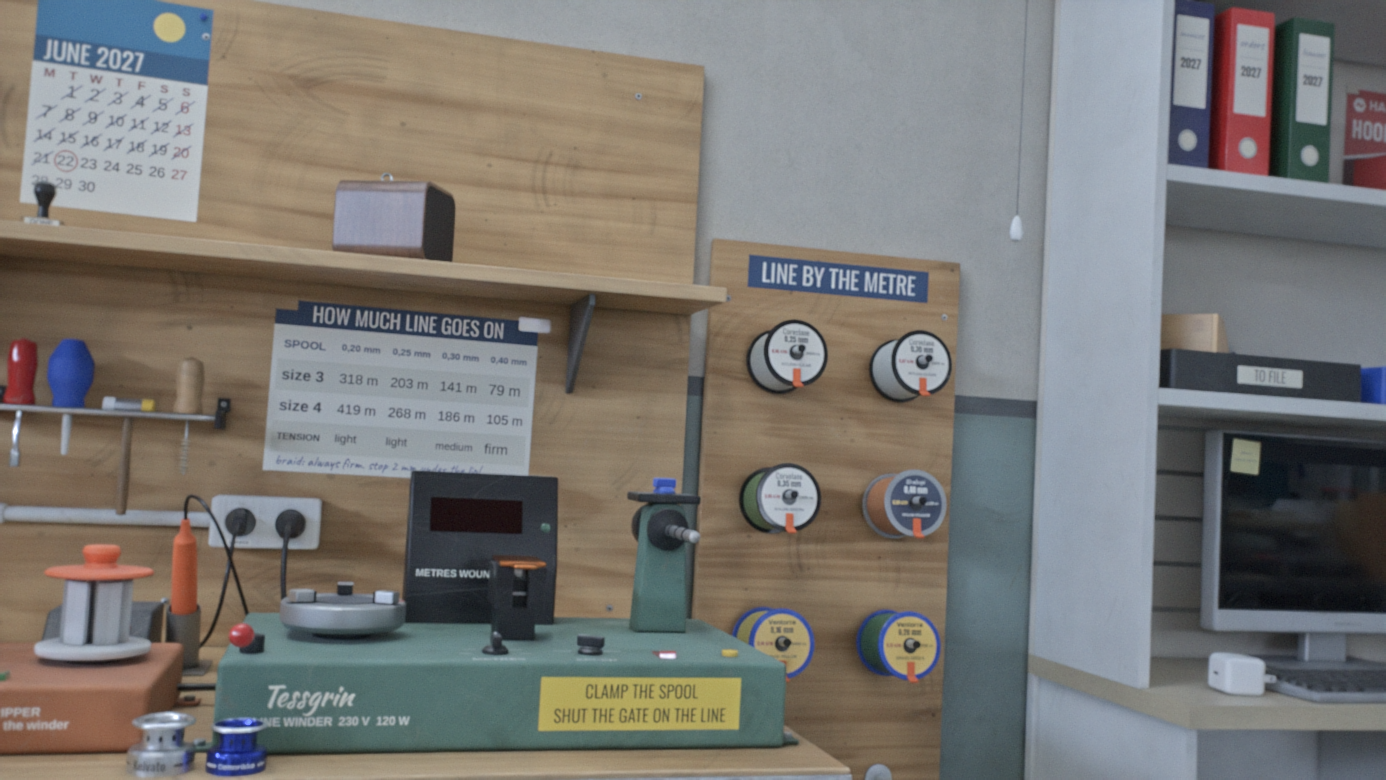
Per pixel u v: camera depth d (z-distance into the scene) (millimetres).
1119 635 1789
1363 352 2191
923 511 1853
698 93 1885
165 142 1682
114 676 1150
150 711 1129
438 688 1165
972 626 1997
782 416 1900
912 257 1991
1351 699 1728
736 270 1889
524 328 1800
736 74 1923
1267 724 1666
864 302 1943
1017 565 2022
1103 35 1929
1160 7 1796
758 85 1932
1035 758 1996
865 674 1922
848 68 1973
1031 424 2038
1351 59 2191
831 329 1927
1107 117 1903
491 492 1451
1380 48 2132
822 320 1923
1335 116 2192
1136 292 1802
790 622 1796
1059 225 2011
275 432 1705
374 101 1757
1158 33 1796
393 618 1265
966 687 1990
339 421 1728
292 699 1131
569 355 1800
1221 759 2086
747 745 1244
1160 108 1784
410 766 1112
